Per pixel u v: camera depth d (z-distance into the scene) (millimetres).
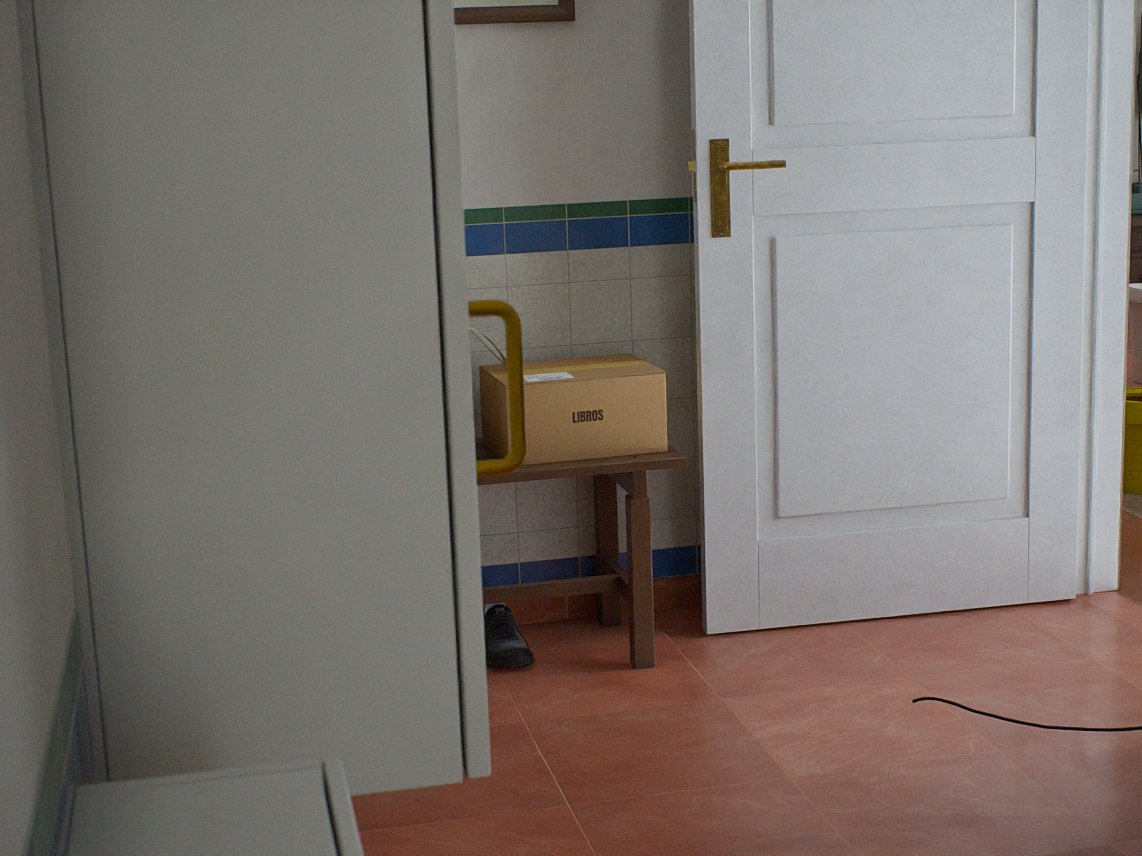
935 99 3623
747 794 2950
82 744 939
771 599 3774
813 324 3671
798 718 3282
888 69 3591
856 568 3797
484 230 3718
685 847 2759
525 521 3866
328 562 1010
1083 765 3015
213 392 977
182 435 978
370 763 1040
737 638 3751
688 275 3838
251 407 983
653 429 3546
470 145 3678
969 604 3865
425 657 1035
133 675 998
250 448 987
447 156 981
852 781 2986
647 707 3368
